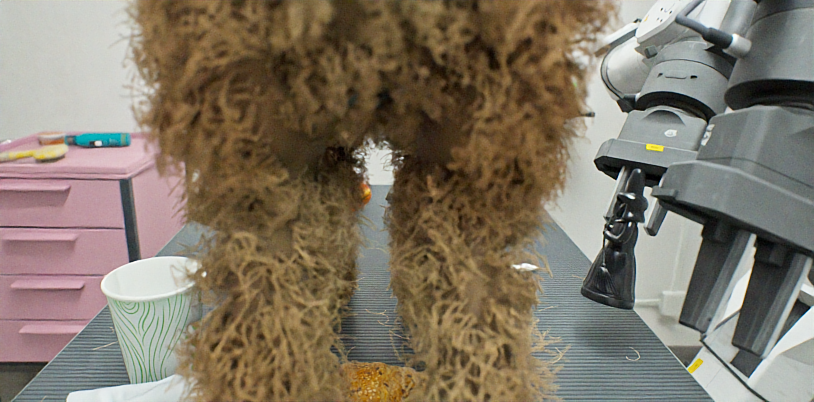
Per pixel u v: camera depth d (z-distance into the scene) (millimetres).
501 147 224
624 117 1669
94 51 1568
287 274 262
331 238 281
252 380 247
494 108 204
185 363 242
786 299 294
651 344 569
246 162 247
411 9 184
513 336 255
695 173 292
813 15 285
